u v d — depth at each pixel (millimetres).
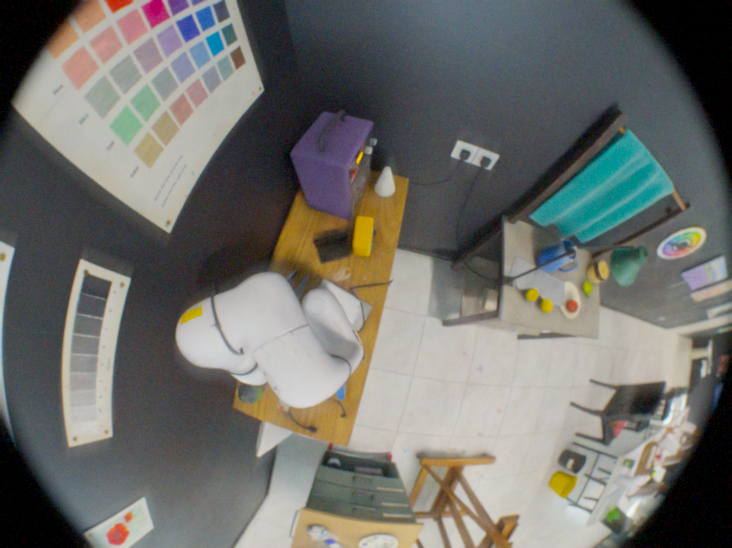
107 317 195
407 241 1576
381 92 569
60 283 113
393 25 343
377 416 1370
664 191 255
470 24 278
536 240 898
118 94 118
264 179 598
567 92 313
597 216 573
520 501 1004
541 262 812
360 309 696
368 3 290
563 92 321
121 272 221
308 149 533
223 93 311
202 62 222
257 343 219
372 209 817
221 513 470
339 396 538
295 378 208
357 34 387
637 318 1434
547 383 1371
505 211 938
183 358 391
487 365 1453
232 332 212
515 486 1081
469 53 359
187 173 314
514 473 1134
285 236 789
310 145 537
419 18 307
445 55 390
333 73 527
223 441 567
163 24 106
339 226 798
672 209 291
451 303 1594
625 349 1364
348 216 761
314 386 213
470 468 1200
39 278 79
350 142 539
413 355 1493
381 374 1458
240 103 372
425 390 1418
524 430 1263
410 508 661
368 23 349
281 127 584
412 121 652
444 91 504
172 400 345
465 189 901
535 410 1308
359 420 1362
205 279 448
